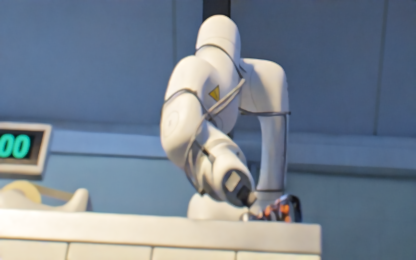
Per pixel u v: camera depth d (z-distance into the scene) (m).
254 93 1.480
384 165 4.598
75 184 4.509
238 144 4.654
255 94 1.480
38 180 1.656
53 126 4.728
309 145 4.662
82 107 4.732
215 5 4.002
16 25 4.545
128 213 4.415
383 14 4.466
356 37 4.524
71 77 4.660
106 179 4.532
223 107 1.297
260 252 1.001
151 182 4.528
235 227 1.017
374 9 4.459
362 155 4.633
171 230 1.012
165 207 4.442
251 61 1.507
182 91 1.275
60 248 0.996
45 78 4.666
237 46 1.428
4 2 4.494
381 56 4.561
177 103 1.264
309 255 1.001
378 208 4.528
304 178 4.625
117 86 4.675
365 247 4.391
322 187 4.595
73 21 4.528
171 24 4.521
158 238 1.005
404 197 4.572
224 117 1.328
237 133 4.732
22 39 4.576
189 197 4.480
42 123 4.738
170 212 4.425
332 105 4.689
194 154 1.234
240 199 1.181
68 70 4.643
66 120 4.754
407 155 4.640
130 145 4.632
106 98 4.706
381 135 4.756
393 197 4.570
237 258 0.995
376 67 4.591
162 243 1.002
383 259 4.354
